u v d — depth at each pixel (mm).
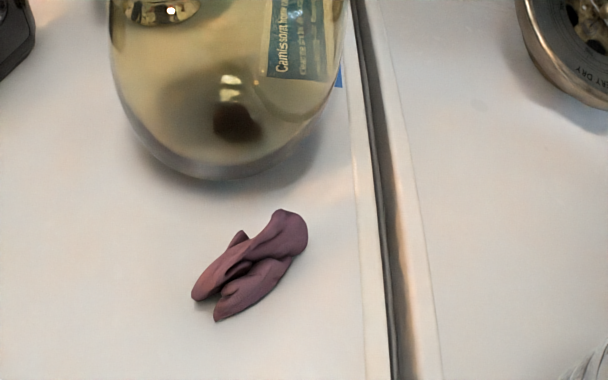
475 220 241
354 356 192
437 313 207
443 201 246
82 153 238
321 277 212
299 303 204
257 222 226
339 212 235
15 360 172
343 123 272
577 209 255
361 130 269
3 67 261
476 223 240
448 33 347
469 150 272
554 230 244
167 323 191
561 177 269
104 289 196
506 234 238
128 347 183
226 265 172
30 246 203
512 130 288
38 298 189
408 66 313
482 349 198
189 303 198
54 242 206
